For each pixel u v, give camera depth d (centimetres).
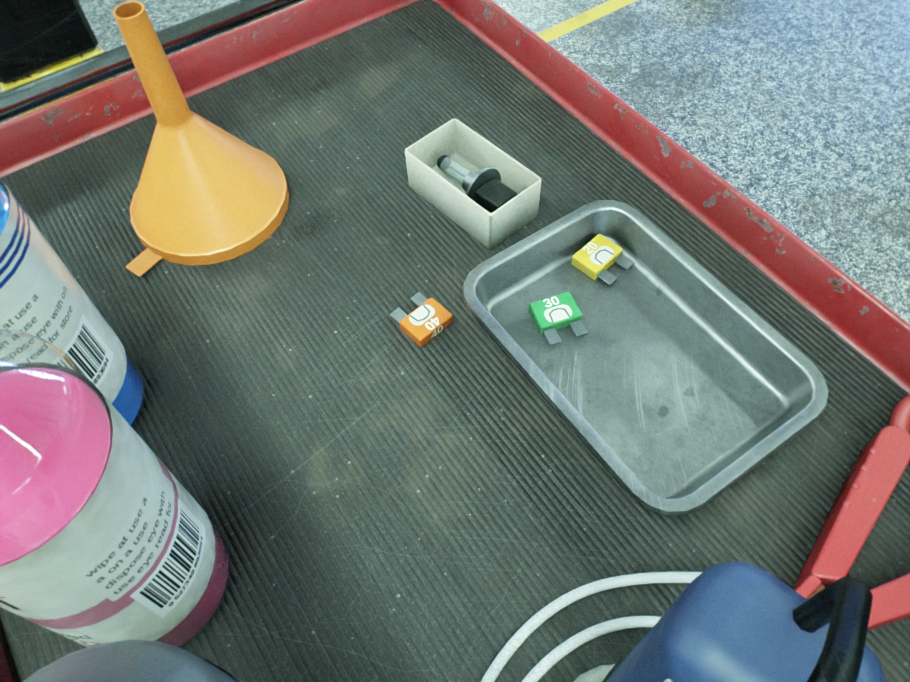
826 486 41.2
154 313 49.6
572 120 58.9
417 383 45.8
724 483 38.6
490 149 52.9
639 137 54.3
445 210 53.1
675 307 47.9
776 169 174.0
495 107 60.1
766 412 43.5
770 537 39.7
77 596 28.1
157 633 34.3
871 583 38.1
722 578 16.6
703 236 51.6
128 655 19.9
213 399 45.7
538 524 40.5
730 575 16.6
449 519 40.9
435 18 67.3
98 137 59.8
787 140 179.3
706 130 182.3
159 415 45.2
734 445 42.4
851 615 12.3
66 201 55.8
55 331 36.2
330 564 39.7
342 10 65.5
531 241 48.4
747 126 182.6
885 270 156.2
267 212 52.4
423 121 59.4
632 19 209.0
